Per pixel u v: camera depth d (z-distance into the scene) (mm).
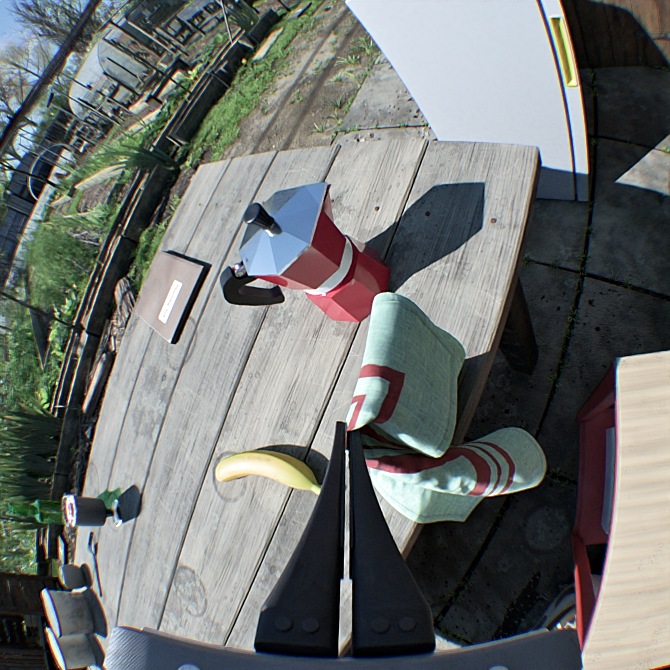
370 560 92
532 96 667
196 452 517
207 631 412
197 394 550
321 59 2179
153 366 654
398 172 444
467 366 332
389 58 714
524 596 761
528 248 1065
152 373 650
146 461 594
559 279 983
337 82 1943
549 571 753
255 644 66
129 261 2913
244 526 428
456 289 359
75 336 3023
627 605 183
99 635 601
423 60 689
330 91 1954
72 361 2877
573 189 933
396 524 325
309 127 1938
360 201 466
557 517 801
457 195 385
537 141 813
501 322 336
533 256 1049
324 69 2093
